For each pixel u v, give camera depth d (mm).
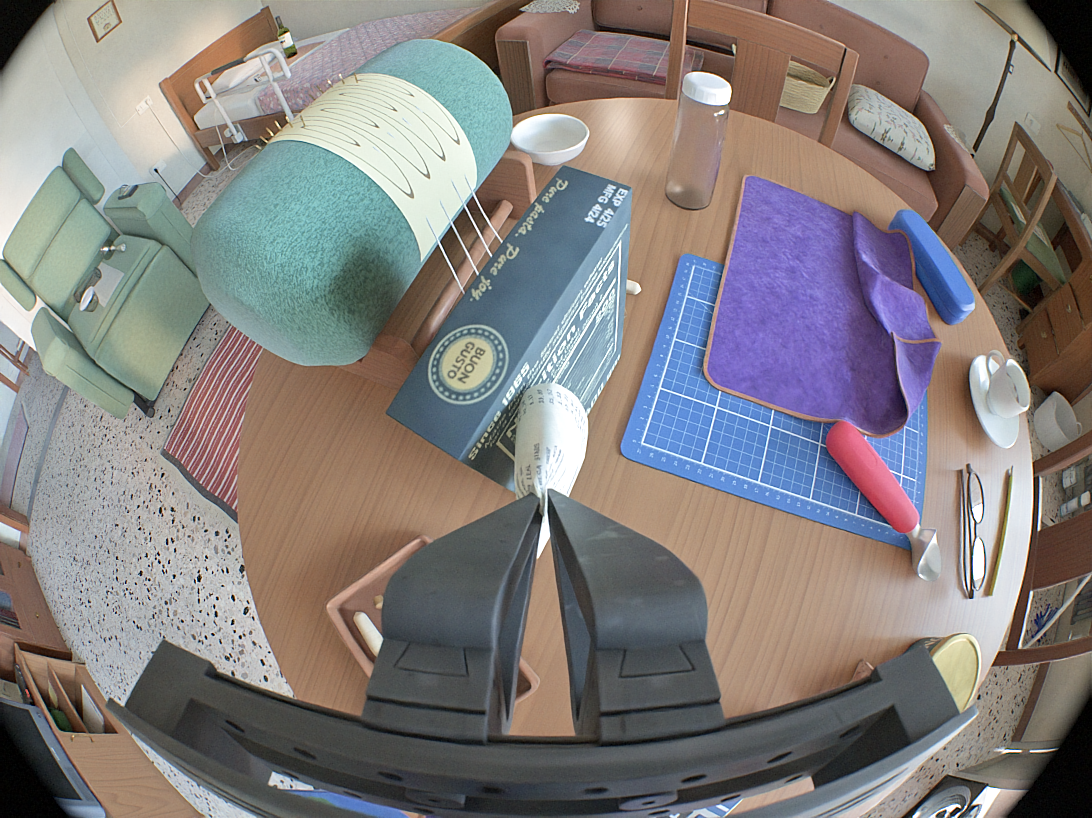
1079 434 687
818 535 293
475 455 162
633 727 50
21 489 1255
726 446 330
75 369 874
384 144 245
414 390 160
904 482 295
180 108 1535
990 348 335
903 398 321
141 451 1248
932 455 301
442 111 272
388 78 253
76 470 1252
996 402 276
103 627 933
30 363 1759
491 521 105
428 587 68
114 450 1267
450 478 342
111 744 548
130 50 941
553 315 166
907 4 646
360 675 280
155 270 1084
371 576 298
